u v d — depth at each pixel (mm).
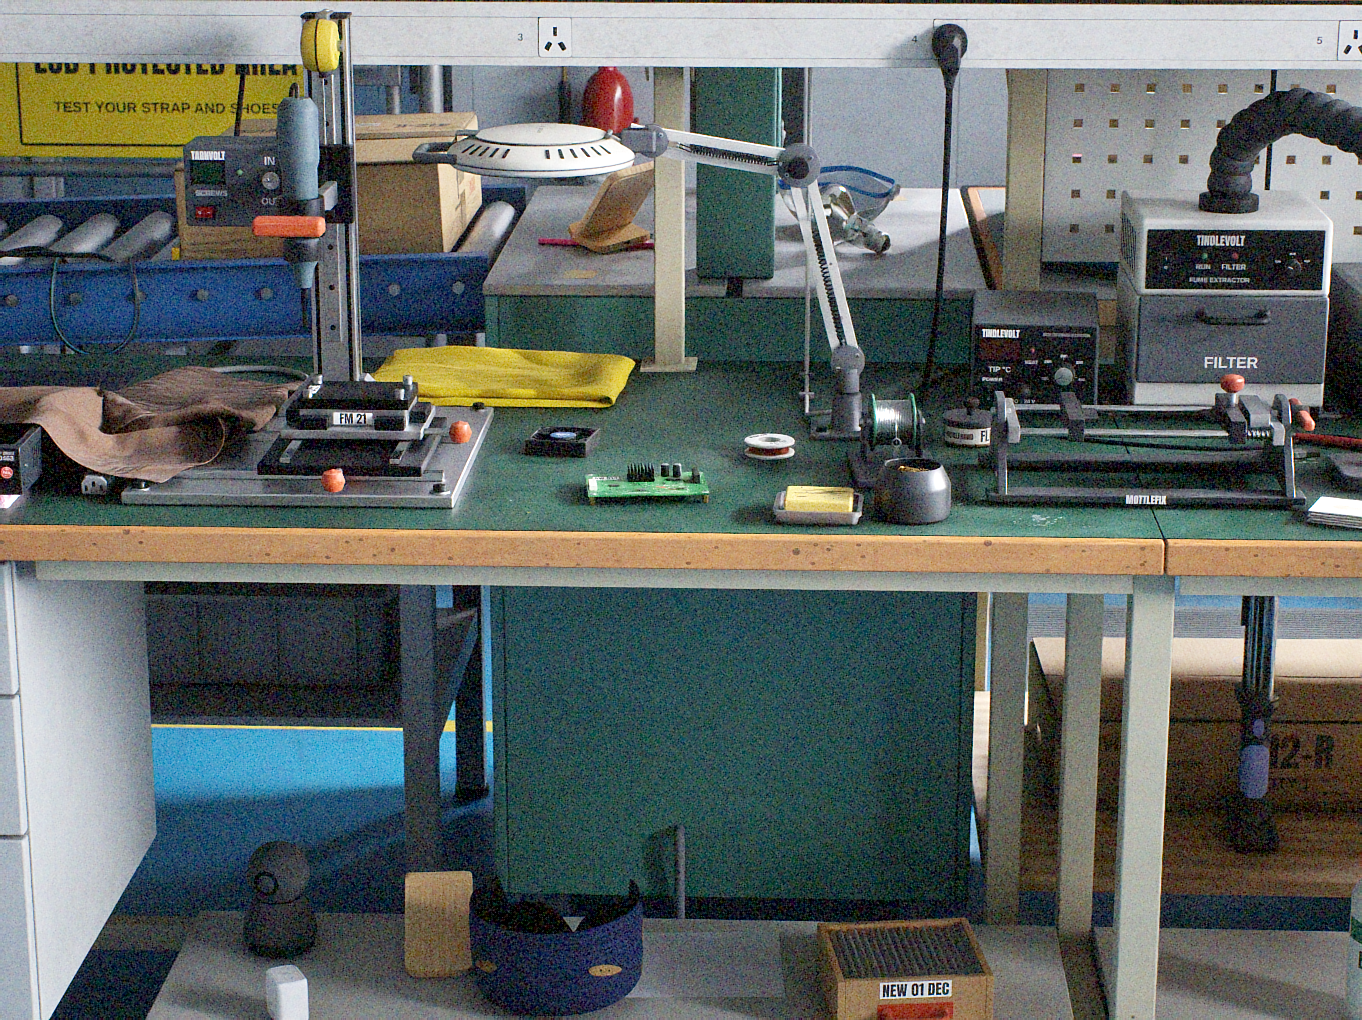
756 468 2716
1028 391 2895
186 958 3178
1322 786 3508
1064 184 3110
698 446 2796
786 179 2781
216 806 3995
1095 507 2585
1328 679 3627
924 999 2989
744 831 3380
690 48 2816
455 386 3002
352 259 2813
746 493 2631
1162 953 3191
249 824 3931
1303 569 2477
